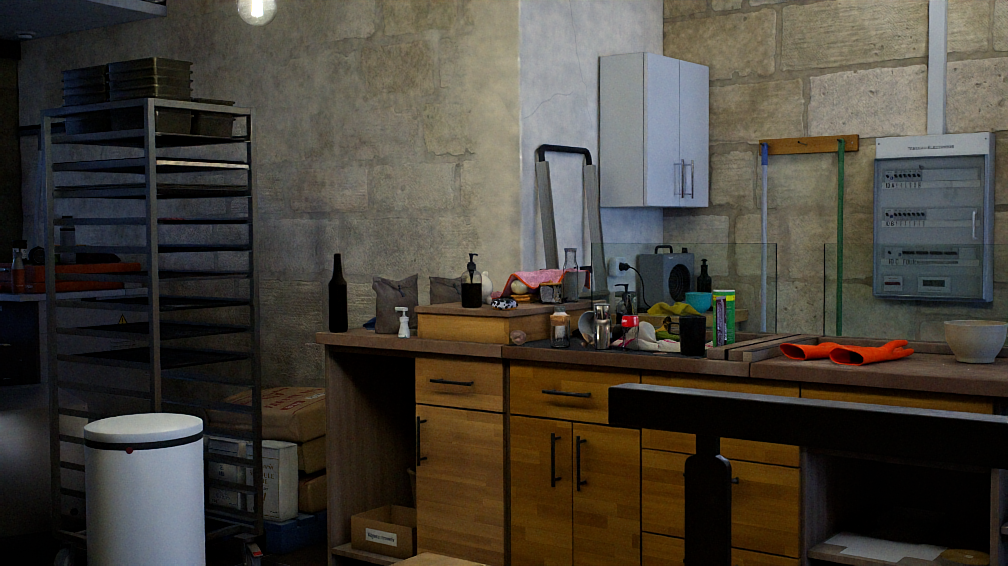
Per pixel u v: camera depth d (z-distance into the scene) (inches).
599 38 192.63
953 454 38.70
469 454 148.89
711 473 44.69
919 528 131.76
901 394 115.41
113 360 155.93
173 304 162.86
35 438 169.49
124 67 153.57
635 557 134.75
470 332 148.84
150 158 147.81
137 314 227.30
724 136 204.22
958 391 111.17
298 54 203.29
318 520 182.37
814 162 194.48
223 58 215.14
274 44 206.50
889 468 139.92
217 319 219.39
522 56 174.98
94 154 240.09
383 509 171.07
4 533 167.78
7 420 167.35
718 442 44.76
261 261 211.30
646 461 133.25
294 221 205.61
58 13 220.67
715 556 44.76
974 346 121.03
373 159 193.75
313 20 200.46
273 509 178.00
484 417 147.14
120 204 235.74
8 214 254.71
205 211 219.95
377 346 156.31
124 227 235.32
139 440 131.18
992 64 177.11
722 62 203.70
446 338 151.29
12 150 255.27
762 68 199.38
